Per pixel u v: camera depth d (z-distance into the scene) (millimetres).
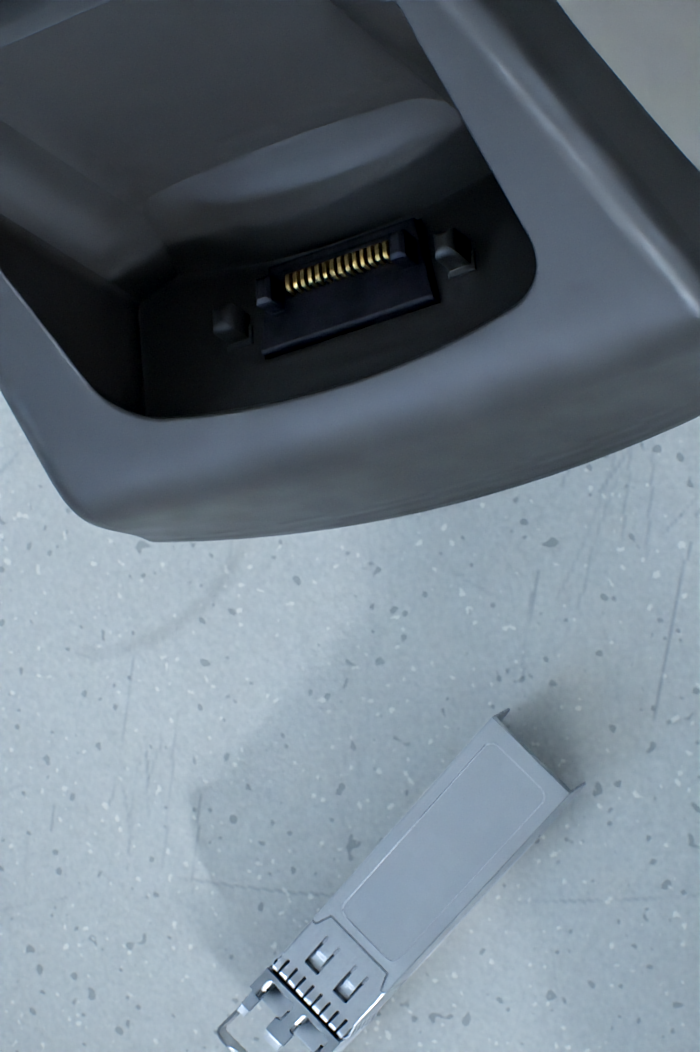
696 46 270
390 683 320
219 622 329
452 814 309
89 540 336
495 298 276
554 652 309
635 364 273
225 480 296
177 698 334
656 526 301
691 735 303
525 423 286
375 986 317
